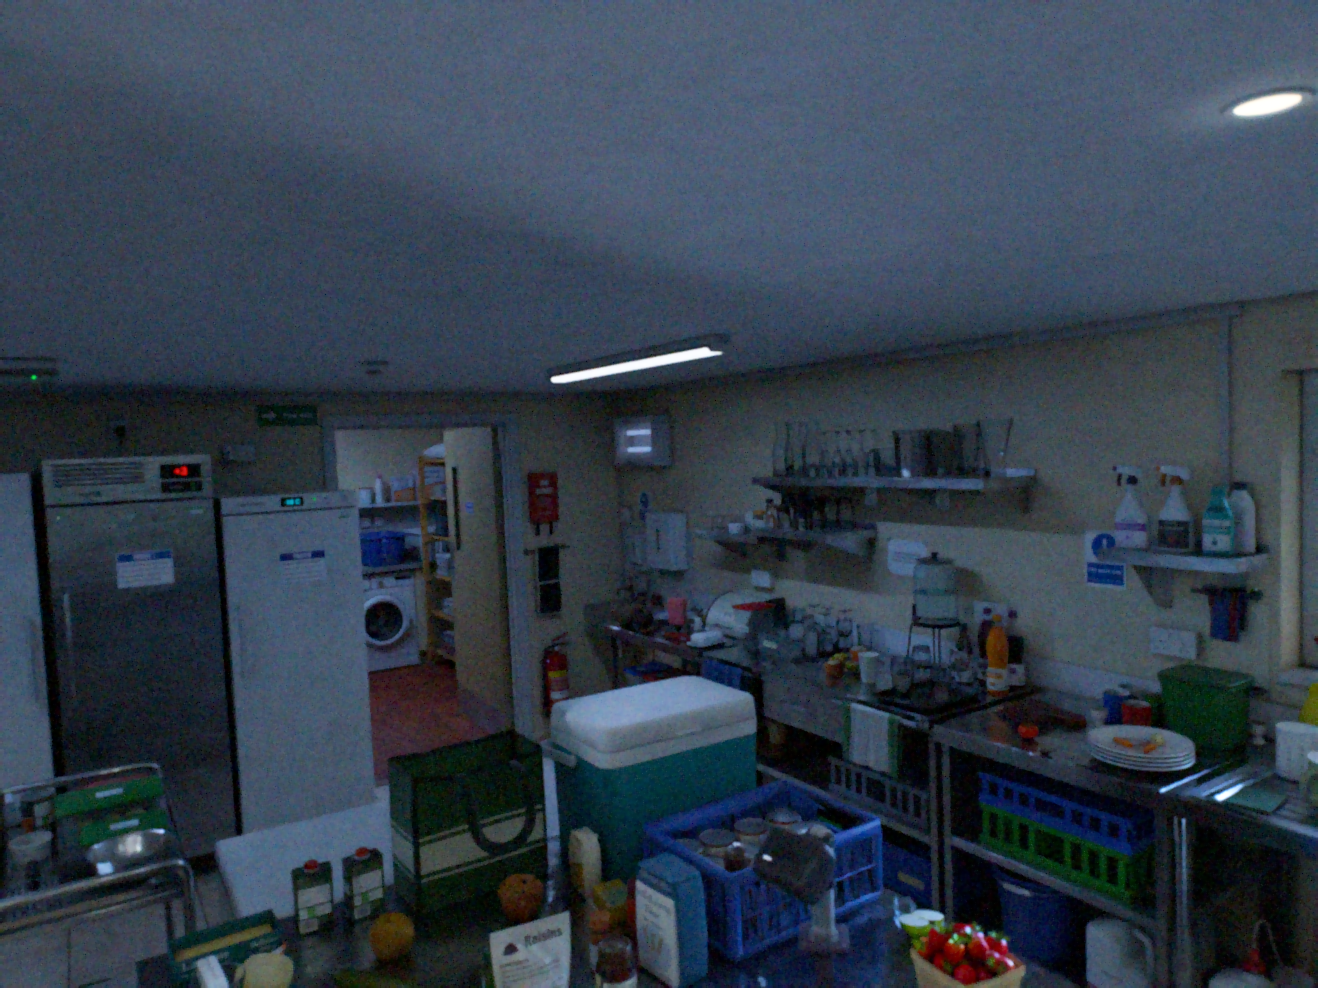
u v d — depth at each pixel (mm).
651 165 1185
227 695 4281
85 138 1007
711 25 797
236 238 1480
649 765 1998
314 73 862
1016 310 2727
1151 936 2675
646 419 5360
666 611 5131
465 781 1866
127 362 3146
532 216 1417
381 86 899
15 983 3298
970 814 3285
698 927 1600
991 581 3552
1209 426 2835
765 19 789
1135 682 3081
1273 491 2695
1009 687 3332
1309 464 2726
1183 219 1616
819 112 1018
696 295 2223
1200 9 804
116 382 3855
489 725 5955
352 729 4378
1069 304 2644
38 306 2016
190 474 3964
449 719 6384
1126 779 2460
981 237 1697
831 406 4235
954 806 3013
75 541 3742
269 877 2192
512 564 5546
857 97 978
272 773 4188
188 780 3991
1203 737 2673
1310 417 2715
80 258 1576
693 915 1595
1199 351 2845
